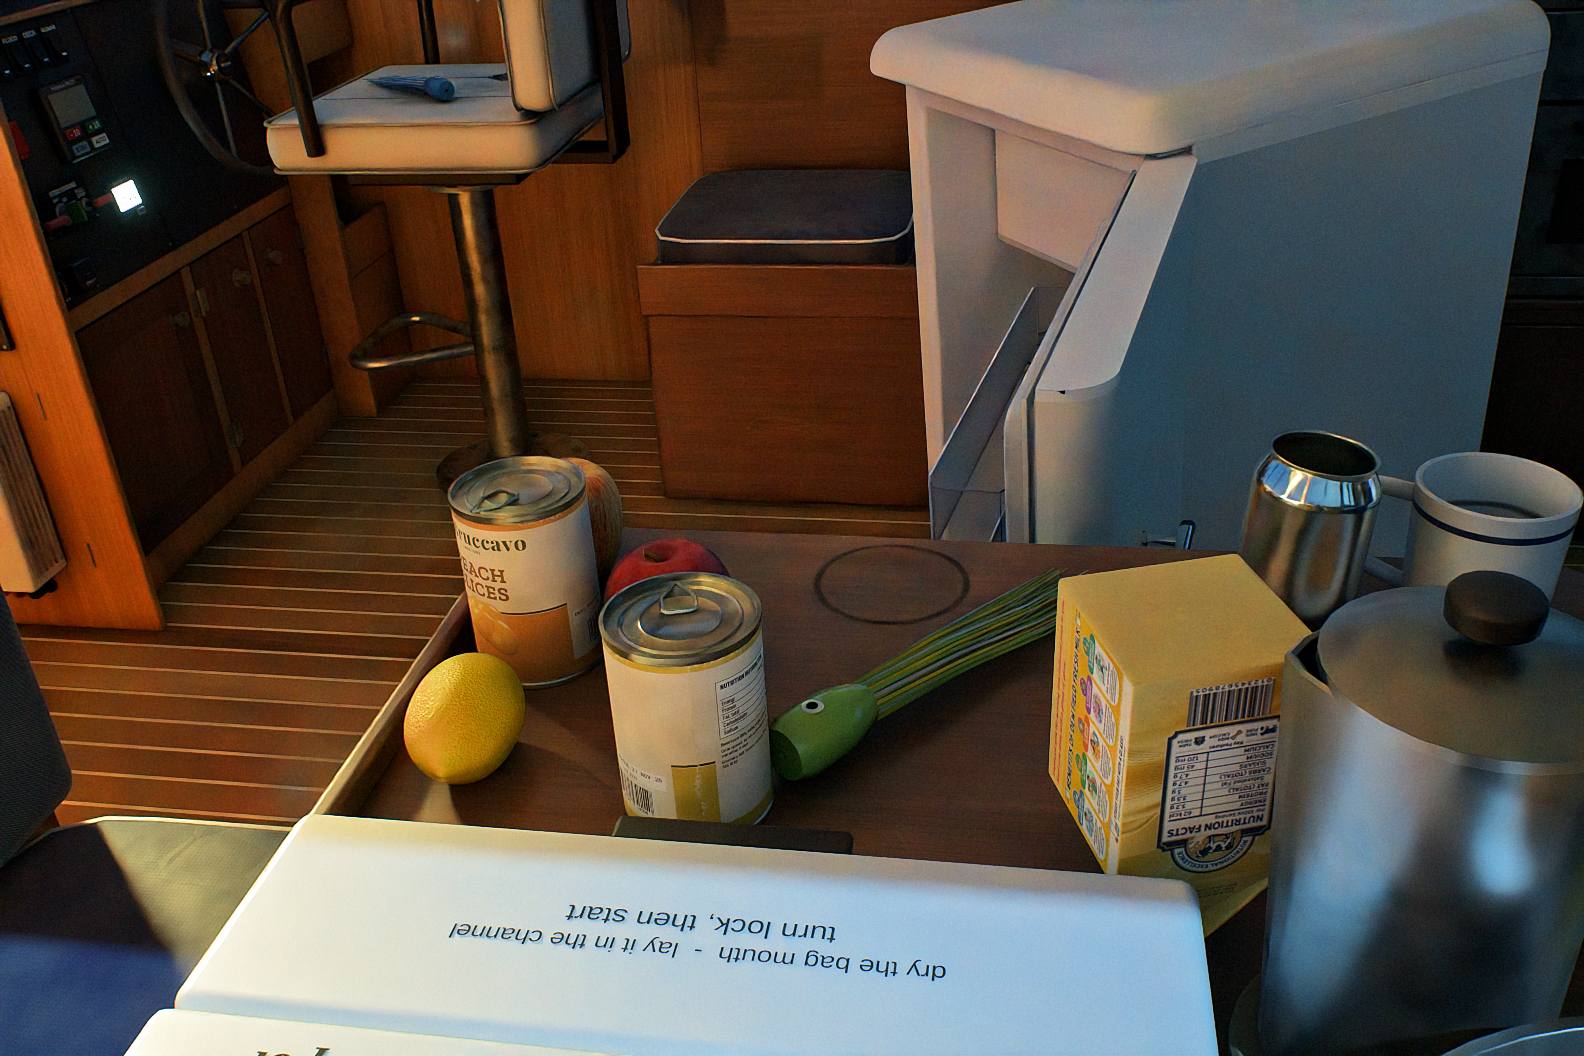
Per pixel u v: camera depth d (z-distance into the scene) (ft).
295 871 1.826
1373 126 4.701
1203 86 4.408
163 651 7.208
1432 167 4.909
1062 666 1.936
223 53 7.892
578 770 2.360
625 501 8.431
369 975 1.661
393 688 6.815
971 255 6.206
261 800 6.111
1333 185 4.734
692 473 8.319
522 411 8.659
